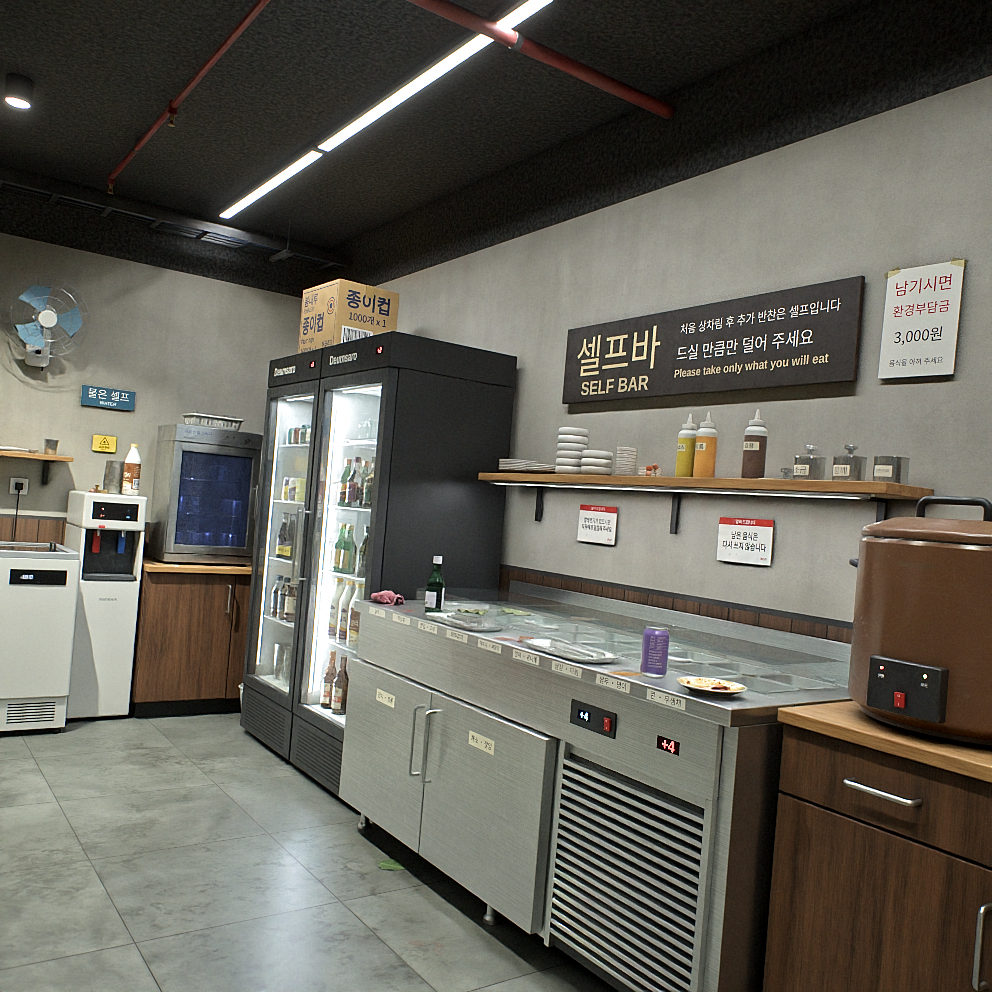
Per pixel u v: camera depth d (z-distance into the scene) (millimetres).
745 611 2803
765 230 2847
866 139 2574
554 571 3588
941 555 1726
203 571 4721
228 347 5310
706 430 2773
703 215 3069
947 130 2377
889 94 2525
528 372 3829
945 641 1712
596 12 2771
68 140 4193
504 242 4050
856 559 2086
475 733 2634
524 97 3377
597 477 3067
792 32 2791
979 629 1684
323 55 3183
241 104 3645
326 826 3332
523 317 3888
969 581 1695
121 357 4969
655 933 2066
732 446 2893
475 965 2408
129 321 4985
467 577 3741
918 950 1684
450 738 2742
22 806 3280
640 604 3161
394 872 2969
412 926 2600
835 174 2650
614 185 3460
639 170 3350
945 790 1664
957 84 2364
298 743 3938
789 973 1905
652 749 2086
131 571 4698
